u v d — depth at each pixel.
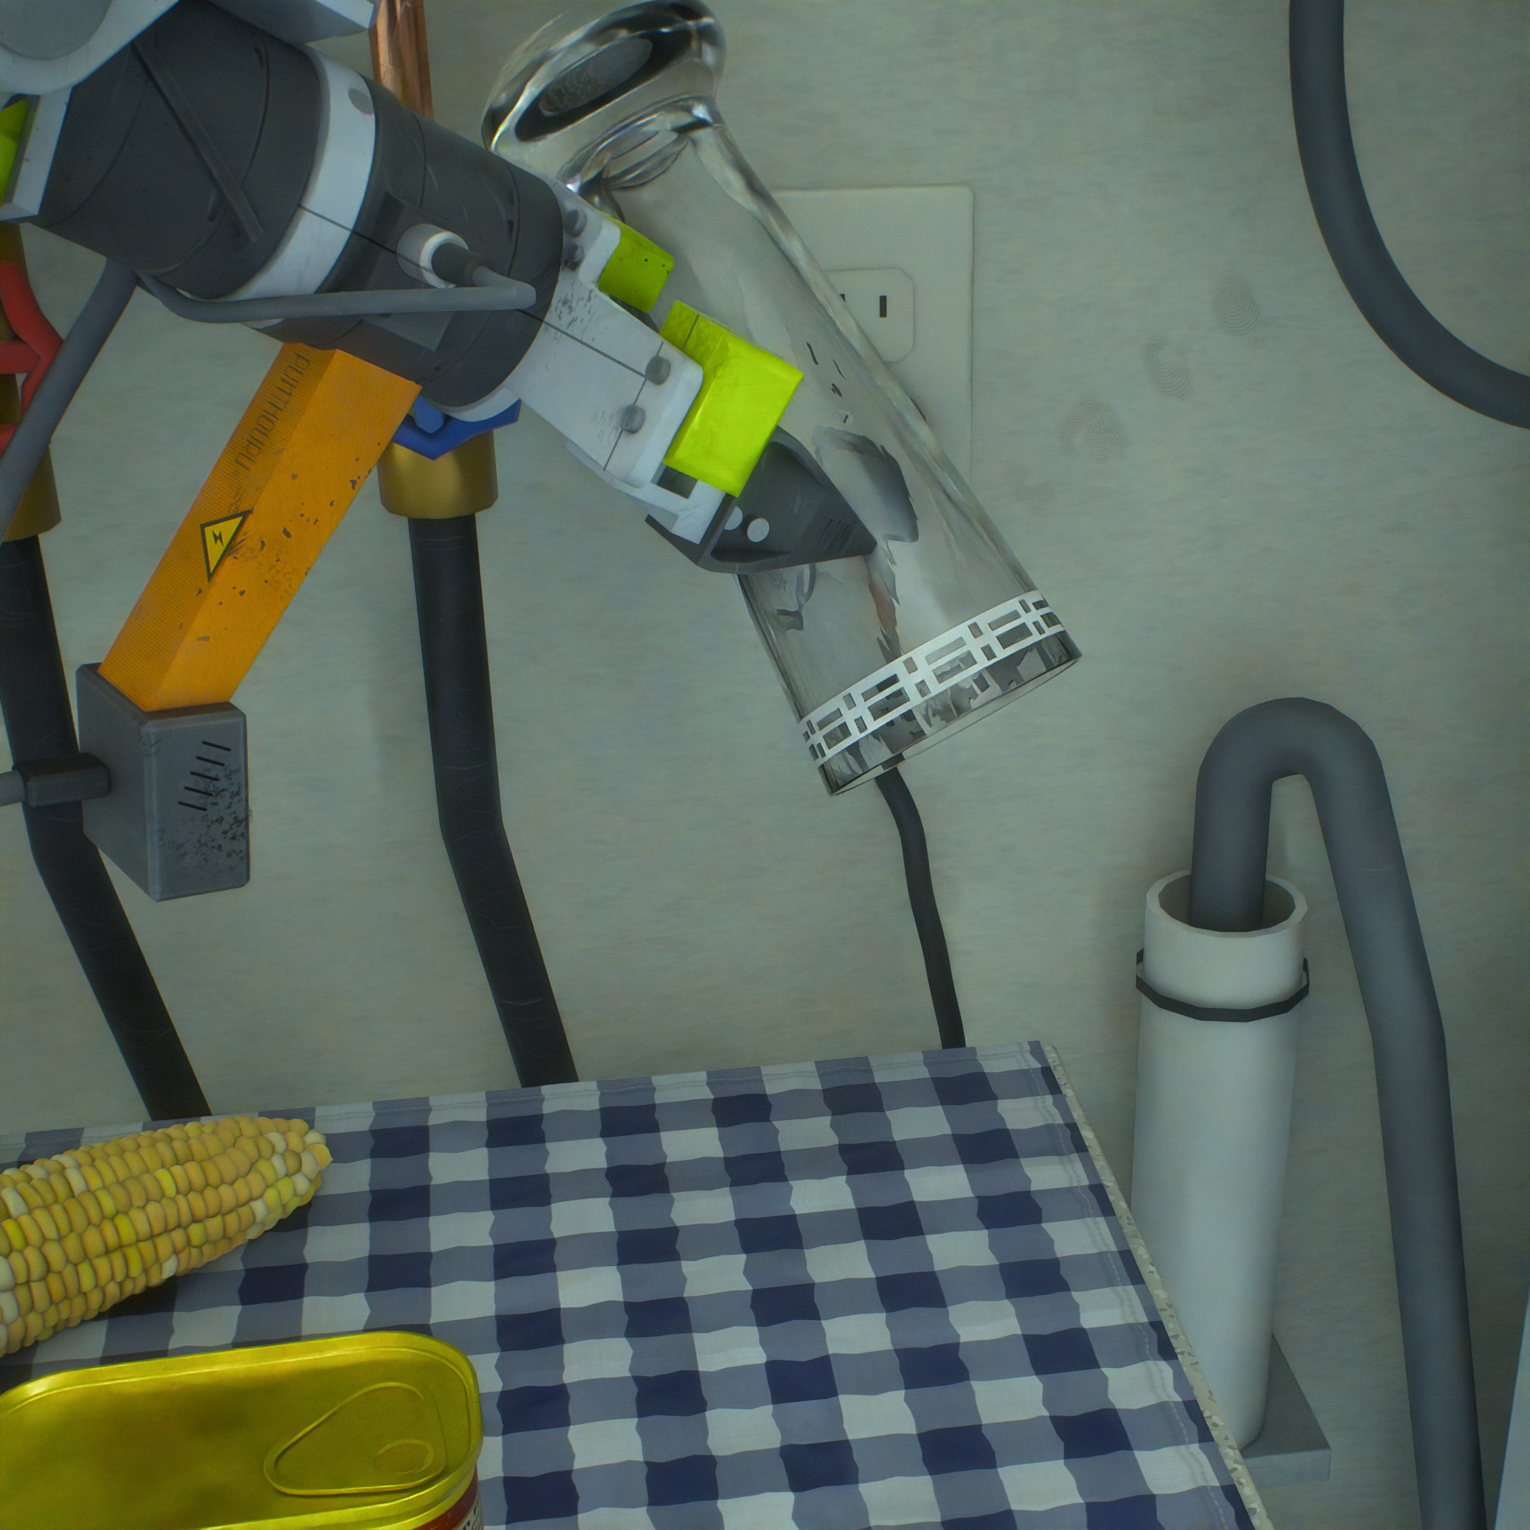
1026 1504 0.606
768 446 0.532
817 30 0.720
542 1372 0.651
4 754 0.779
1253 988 0.817
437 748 0.743
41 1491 0.488
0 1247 0.634
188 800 0.536
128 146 0.468
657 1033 0.867
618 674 0.802
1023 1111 0.768
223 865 0.547
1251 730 0.788
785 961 0.863
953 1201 0.724
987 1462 0.620
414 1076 0.858
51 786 0.538
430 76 0.707
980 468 0.790
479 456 0.692
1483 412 0.732
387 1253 0.700
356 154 0.495
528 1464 0.619
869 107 0.732
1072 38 0.733
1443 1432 0.880
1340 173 0.690
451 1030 0.852
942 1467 0.619
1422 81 0.758
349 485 0.539
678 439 0.503
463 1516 0.498
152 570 0.760
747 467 0.515
